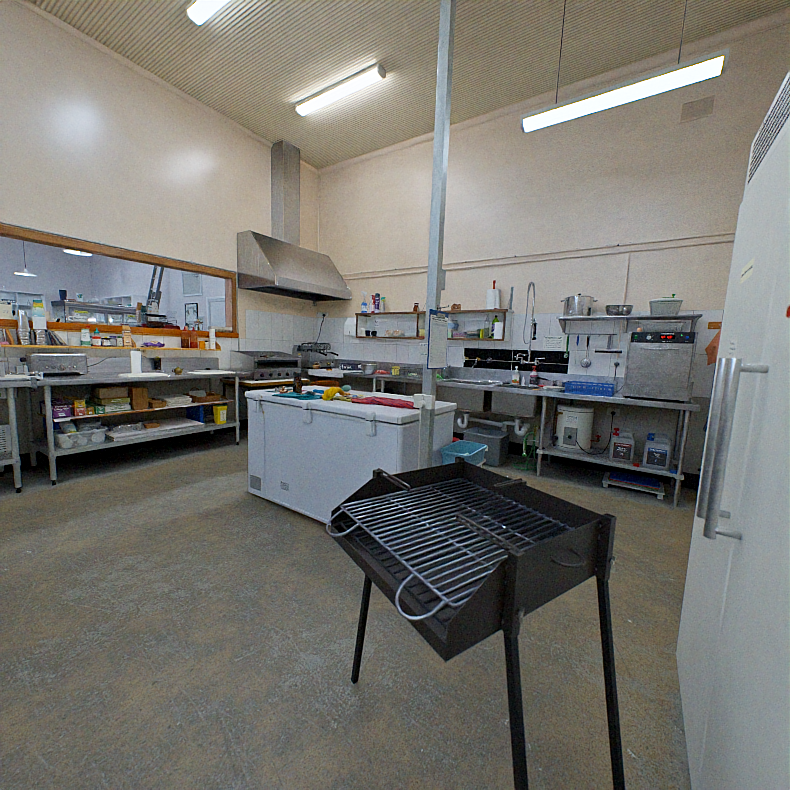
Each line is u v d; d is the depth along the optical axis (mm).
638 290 3748
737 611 766
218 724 1237
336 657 1513
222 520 2626
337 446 2436
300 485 2676
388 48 3505
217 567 2082
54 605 1754
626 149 3716
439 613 810
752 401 827
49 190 3436
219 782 1078
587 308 3757
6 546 2224
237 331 5107
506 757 1170
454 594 874
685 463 3646
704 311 3472
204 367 4738
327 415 2458
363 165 5532
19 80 3224
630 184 3719
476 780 1105
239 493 3102
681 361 3123
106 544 2276
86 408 3358
